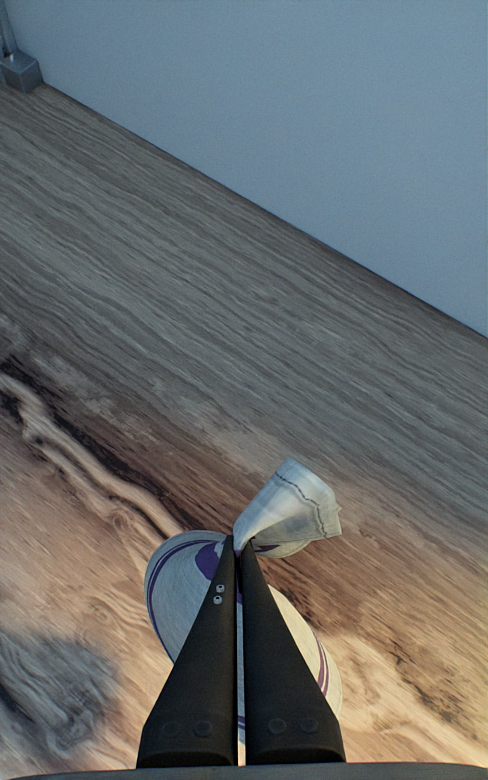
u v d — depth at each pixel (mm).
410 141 622
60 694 578
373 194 702
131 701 577
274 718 154
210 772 136
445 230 676
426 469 682
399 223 710
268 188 804
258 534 285
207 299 774
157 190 850
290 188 779
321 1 571
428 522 656
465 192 626
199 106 772
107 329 752
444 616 615
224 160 817
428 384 728
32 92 929
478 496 670
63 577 624
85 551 636
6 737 562
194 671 171
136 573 627
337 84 625
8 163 866
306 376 729
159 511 655
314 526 298
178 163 873
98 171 863
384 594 623
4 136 889
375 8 545
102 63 826
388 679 589
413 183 657
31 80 919
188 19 682
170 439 691
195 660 175
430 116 588
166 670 589
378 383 727
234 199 846
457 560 639
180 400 712
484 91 539
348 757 560
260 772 135
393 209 700
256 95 702
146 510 656
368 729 571
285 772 135
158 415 704
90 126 901
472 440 698
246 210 838
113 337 747
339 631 607
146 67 779
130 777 135
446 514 660
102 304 767
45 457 679
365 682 588
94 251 803
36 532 643
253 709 159
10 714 570
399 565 636
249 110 725
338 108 646
